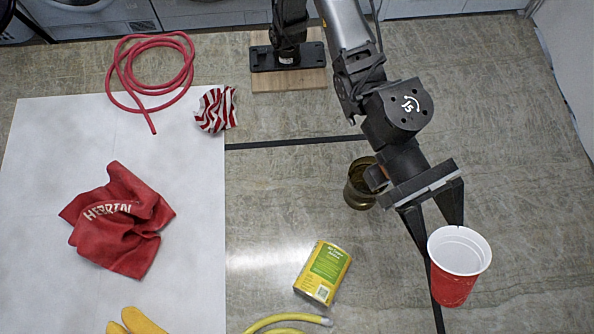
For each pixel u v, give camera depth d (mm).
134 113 933
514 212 832
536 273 781
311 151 891
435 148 892
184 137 906
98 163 881
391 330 742
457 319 749
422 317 750
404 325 745
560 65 950
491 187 854
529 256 795
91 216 760
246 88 960
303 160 882
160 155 888
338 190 854
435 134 907
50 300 765
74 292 771
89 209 755
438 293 561
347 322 748
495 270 784
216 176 867
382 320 749
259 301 764
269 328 744
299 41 865
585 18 871
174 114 931
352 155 887
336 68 573
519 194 848
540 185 855
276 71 966
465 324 745
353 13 540
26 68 988
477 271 542
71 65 990
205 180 864
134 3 1955
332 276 714
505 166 874
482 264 526
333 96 949
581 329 740
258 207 839
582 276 778
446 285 531
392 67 982
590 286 771
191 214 833
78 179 866
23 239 814
